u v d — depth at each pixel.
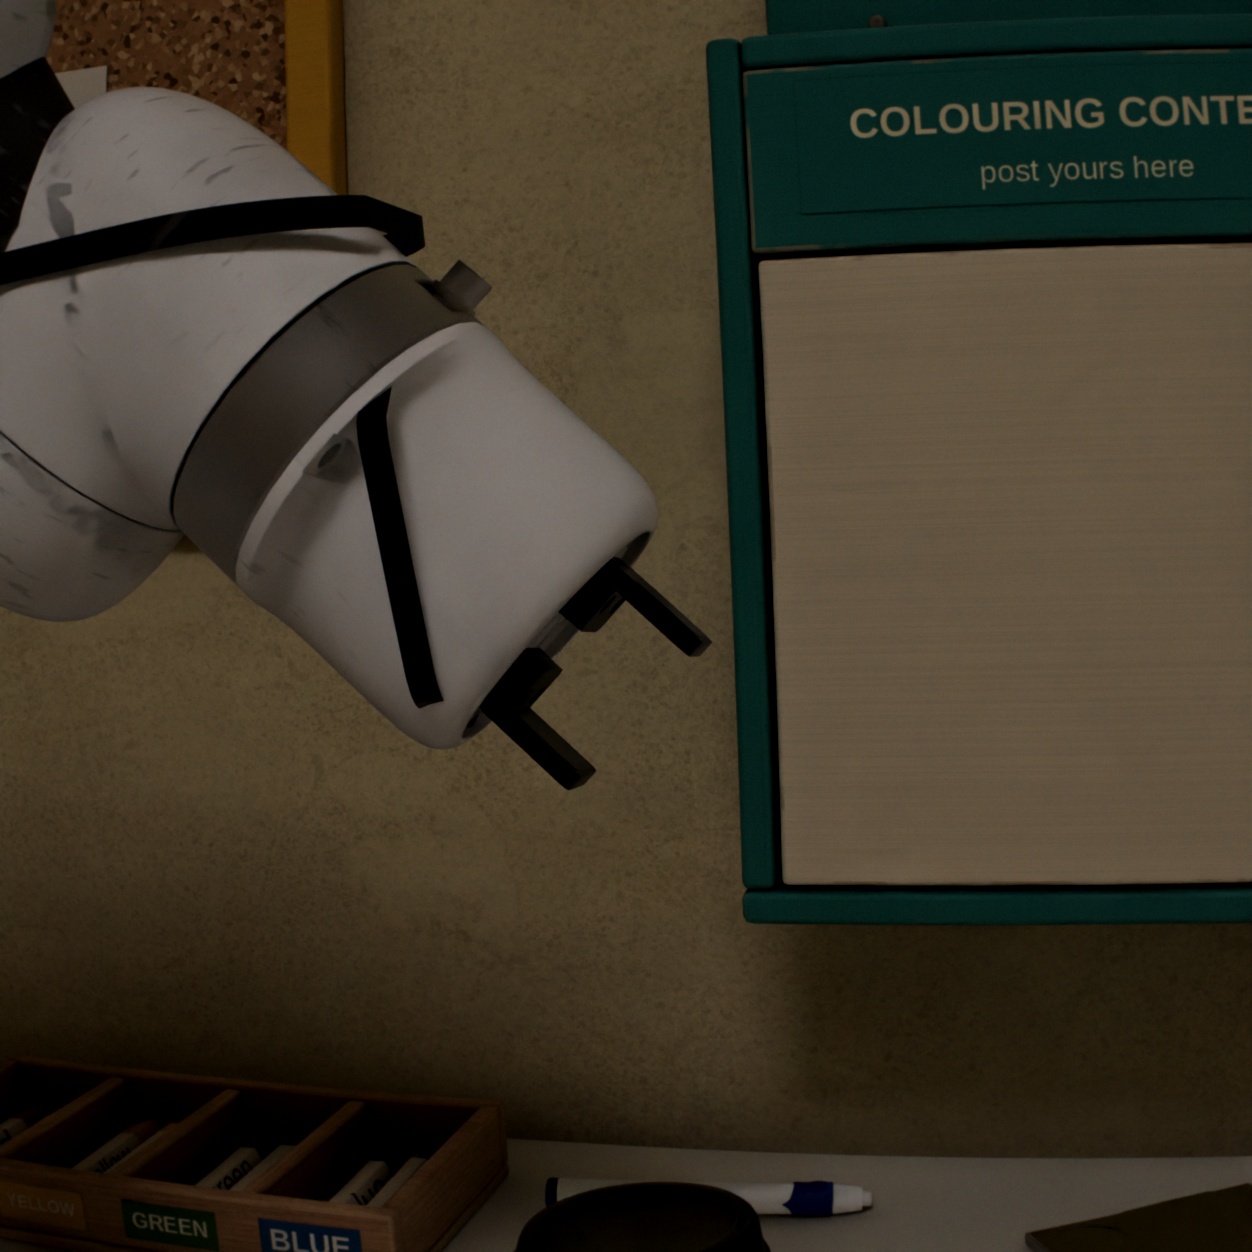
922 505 0.598
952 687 0.601
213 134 0.381
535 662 0.384
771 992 0.764
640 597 0.379
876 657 0.607
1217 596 0.575
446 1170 0.671
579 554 0.371
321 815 0.810
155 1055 0.848
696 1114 0.778
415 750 0.795
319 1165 0.698
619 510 0.376
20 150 0.377
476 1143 0.703
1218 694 0.578
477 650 0.371
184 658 0.820
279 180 0.383
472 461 0.372
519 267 0.760
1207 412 0.570
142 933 0.842
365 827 0.805
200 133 0.379
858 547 0.605
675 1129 0.782
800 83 0.593
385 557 0.366
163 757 0.828
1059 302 0.579
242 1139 0.759
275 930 0.822
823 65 0.591
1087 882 0.596
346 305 0.370
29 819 0.852
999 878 0.603
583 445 0.381
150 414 0.373
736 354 0.609
